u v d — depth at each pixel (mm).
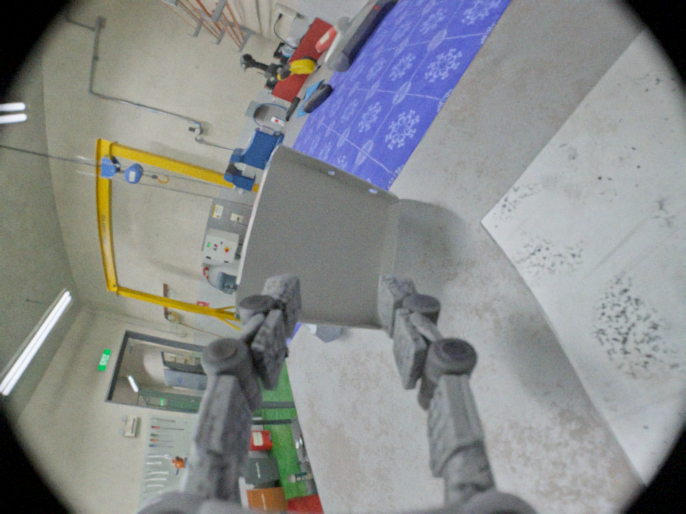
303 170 160
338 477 161
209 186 2141
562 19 75
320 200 166
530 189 88
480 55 134
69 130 1163
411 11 246
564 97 80
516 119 108
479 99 134
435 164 165
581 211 66
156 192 1933
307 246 159
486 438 85
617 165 53
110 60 1022
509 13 108
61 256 1682
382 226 196
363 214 186
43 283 1415
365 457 146
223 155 2001
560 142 75
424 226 163
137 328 2720
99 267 2093
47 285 1480
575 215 68
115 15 845
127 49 1034
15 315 1063
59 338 1708
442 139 162
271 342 60
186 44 1212
